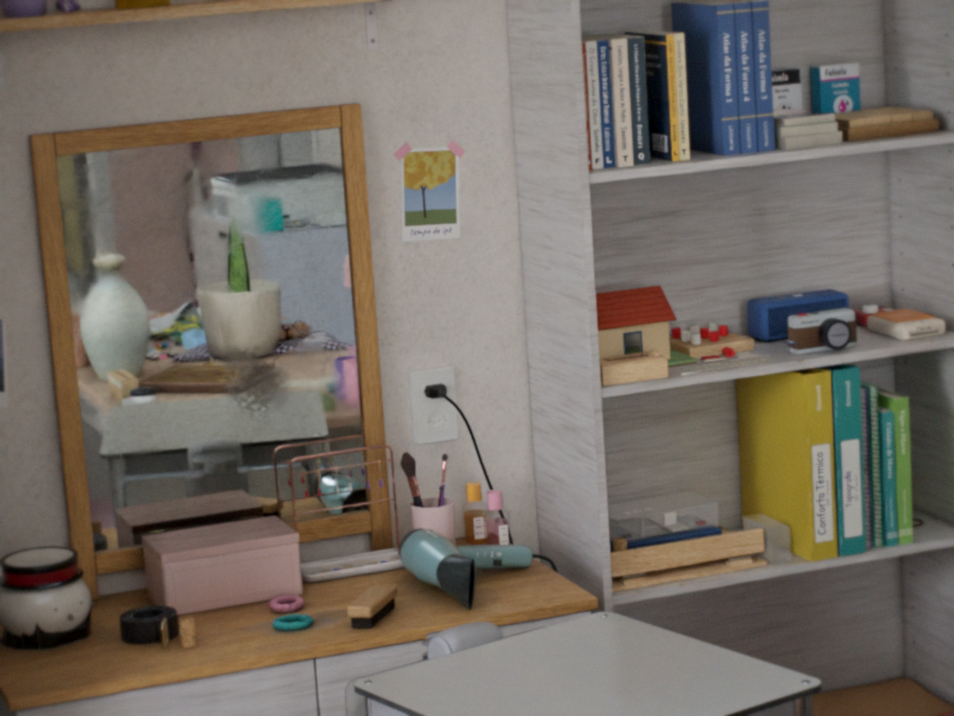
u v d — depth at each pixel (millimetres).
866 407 4083
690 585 4000
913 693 4366
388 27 3962
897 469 4115
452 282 4069
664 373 3940
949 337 4113
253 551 3820
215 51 3869
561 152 3875
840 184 4271
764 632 4357
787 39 4192
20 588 3651
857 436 4065
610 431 4190
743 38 3921
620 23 4080
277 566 3838
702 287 4208
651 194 4148
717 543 4037
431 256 4049
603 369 3905
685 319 4207
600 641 3353
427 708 3128
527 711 3092
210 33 3861
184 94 3862
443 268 4059
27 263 3817
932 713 4266
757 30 3927
